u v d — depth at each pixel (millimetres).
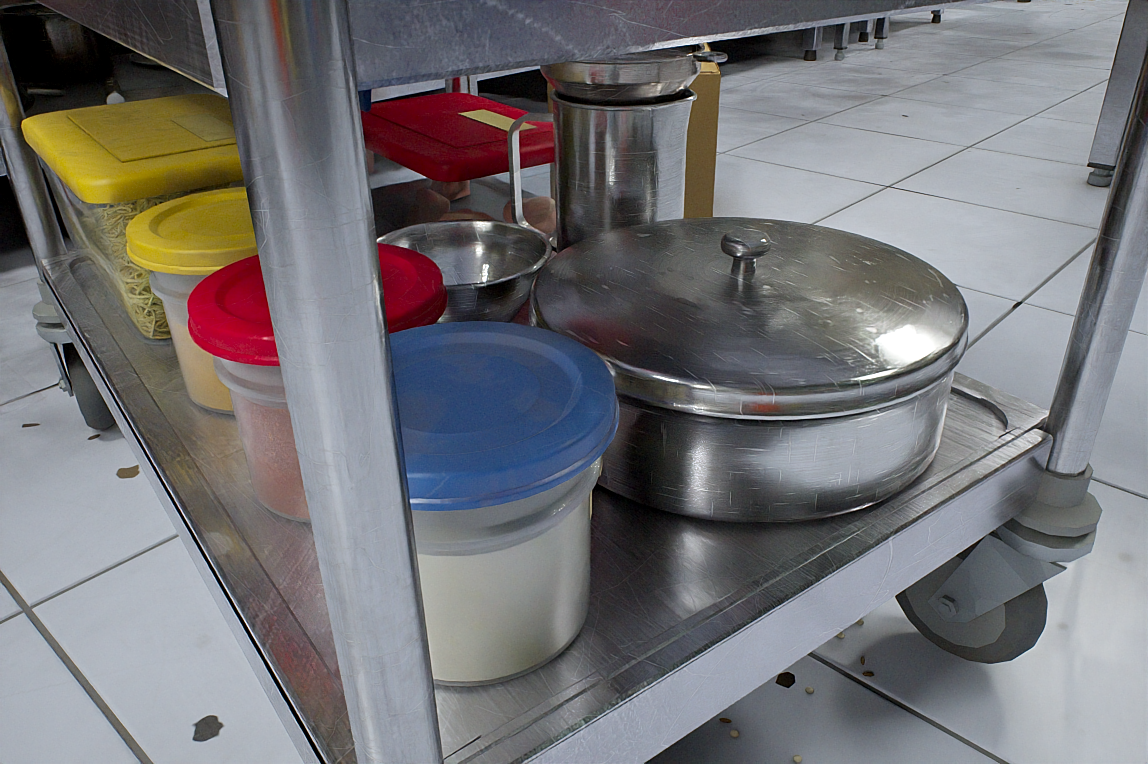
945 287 474
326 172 175
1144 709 552
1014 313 1056
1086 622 617
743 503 417
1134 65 1383
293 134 169
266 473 428
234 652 604
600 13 214
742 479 411
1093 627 613
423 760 258
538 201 766
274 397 413
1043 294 1103
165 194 612
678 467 417
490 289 551
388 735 247
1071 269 1172
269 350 375
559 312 453
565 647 361
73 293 674
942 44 2767
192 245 470
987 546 529
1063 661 587
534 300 472
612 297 458
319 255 181
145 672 590
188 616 635
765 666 387
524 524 329
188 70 195
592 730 327
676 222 563
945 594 563
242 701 568
